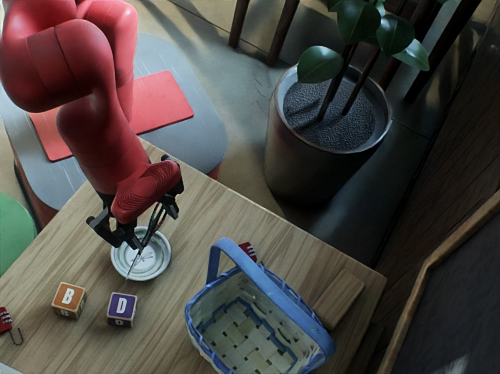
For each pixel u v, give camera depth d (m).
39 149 1.304
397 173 1.810
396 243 1.399
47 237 0.971
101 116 0.591
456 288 0.699
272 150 1.541
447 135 1.576
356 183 1.766
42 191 1.254
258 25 2.028
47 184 1.265
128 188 0.660
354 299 0.968
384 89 1.789
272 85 1.904
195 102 1.440
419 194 1.476
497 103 1.143
